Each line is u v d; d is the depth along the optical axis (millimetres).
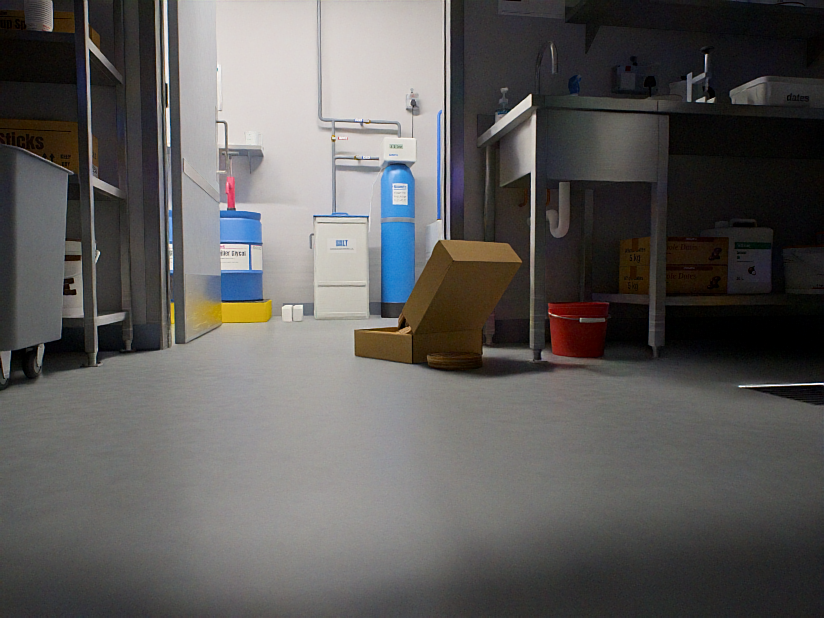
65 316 2052
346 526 698
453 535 673
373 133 4843
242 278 4268
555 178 2058
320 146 4781
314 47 4734
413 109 4874
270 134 4715
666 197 2127
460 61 2613
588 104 2037
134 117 2419
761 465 922
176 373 1853
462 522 709
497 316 2705
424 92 4892
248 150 4489
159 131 2455
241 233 4251
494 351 2400
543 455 978
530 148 2143
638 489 818
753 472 889
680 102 2091
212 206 3468
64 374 1839
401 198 4478
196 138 2977
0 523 709
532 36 2665
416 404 1381
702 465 923
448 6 2622
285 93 4717
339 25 4757
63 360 2163
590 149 2073
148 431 1140
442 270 1933
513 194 2688
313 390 1561
